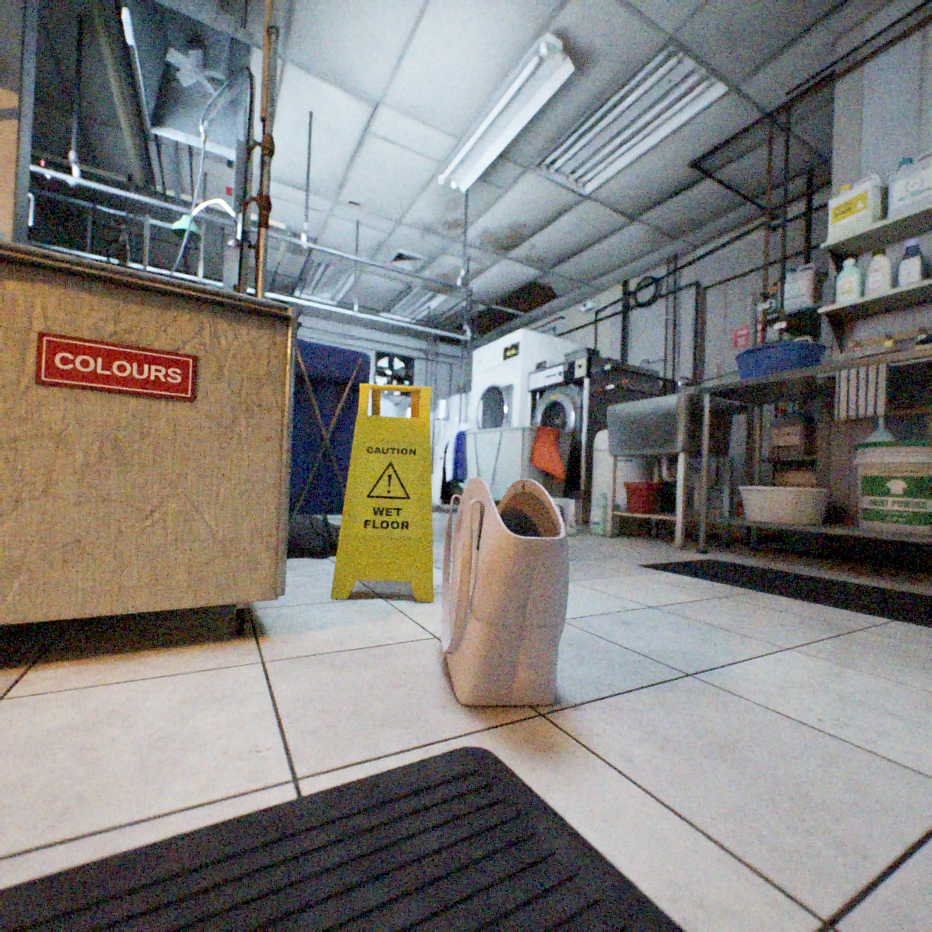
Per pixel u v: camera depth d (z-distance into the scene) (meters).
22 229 1.116
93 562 0.714
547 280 5.397
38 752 0.496
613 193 3.703
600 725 0.602
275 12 1.531
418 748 0.536
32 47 1.124
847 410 1.770
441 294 6.094
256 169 3.643
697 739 0.578
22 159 1.098
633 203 3.793
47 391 0.683
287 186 3.850
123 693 0.634
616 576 1.637
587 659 0.832
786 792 0.481
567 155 3.408
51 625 0.892
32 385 0.675
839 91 2.401
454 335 4.809
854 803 0.469
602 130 3.194
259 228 1.601
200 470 0.787
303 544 2.093
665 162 3.310
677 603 1.285
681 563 1.942
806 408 3.649
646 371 4.318
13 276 0.664
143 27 1.834
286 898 0.330
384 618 1.027
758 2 2.251
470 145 3.059
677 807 0.452
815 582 1.638
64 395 0.693
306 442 1.721
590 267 4.982
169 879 0.342
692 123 3.003
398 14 2.374
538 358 4.830
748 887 0.363
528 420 4.659
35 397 0.677
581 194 3.785
